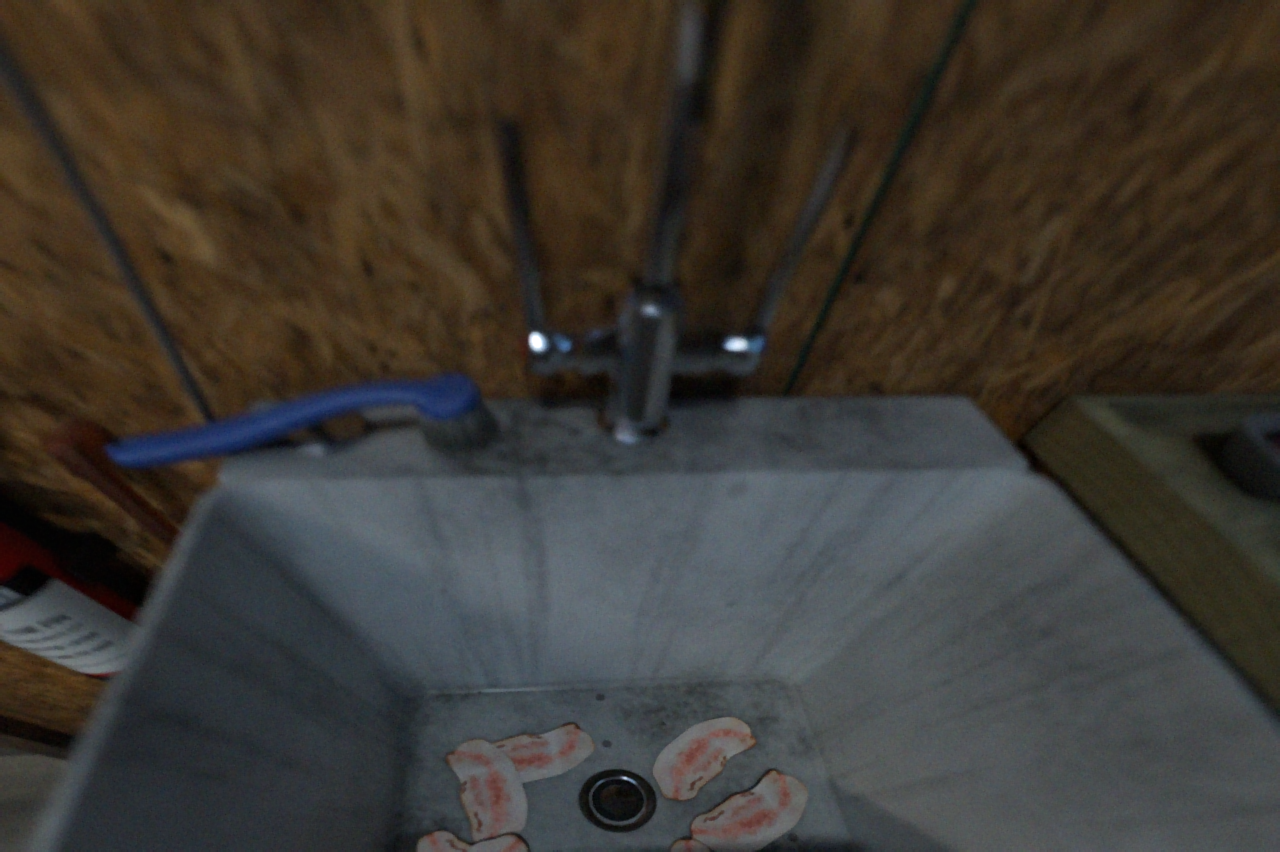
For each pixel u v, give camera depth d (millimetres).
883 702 423
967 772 344
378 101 198
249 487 272
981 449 303
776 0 180
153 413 321
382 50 186
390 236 239
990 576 322
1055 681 285
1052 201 240
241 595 278
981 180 231
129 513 359
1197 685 225
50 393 304
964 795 347
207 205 225
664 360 253
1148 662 242
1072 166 228
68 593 398
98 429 325
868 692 441
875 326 293
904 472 291
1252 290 285
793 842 473
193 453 271
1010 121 213
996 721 321
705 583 386
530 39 185
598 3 178
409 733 522
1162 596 642
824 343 301
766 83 199
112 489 338
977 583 331
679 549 346
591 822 476
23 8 173
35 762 1051
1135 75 202
